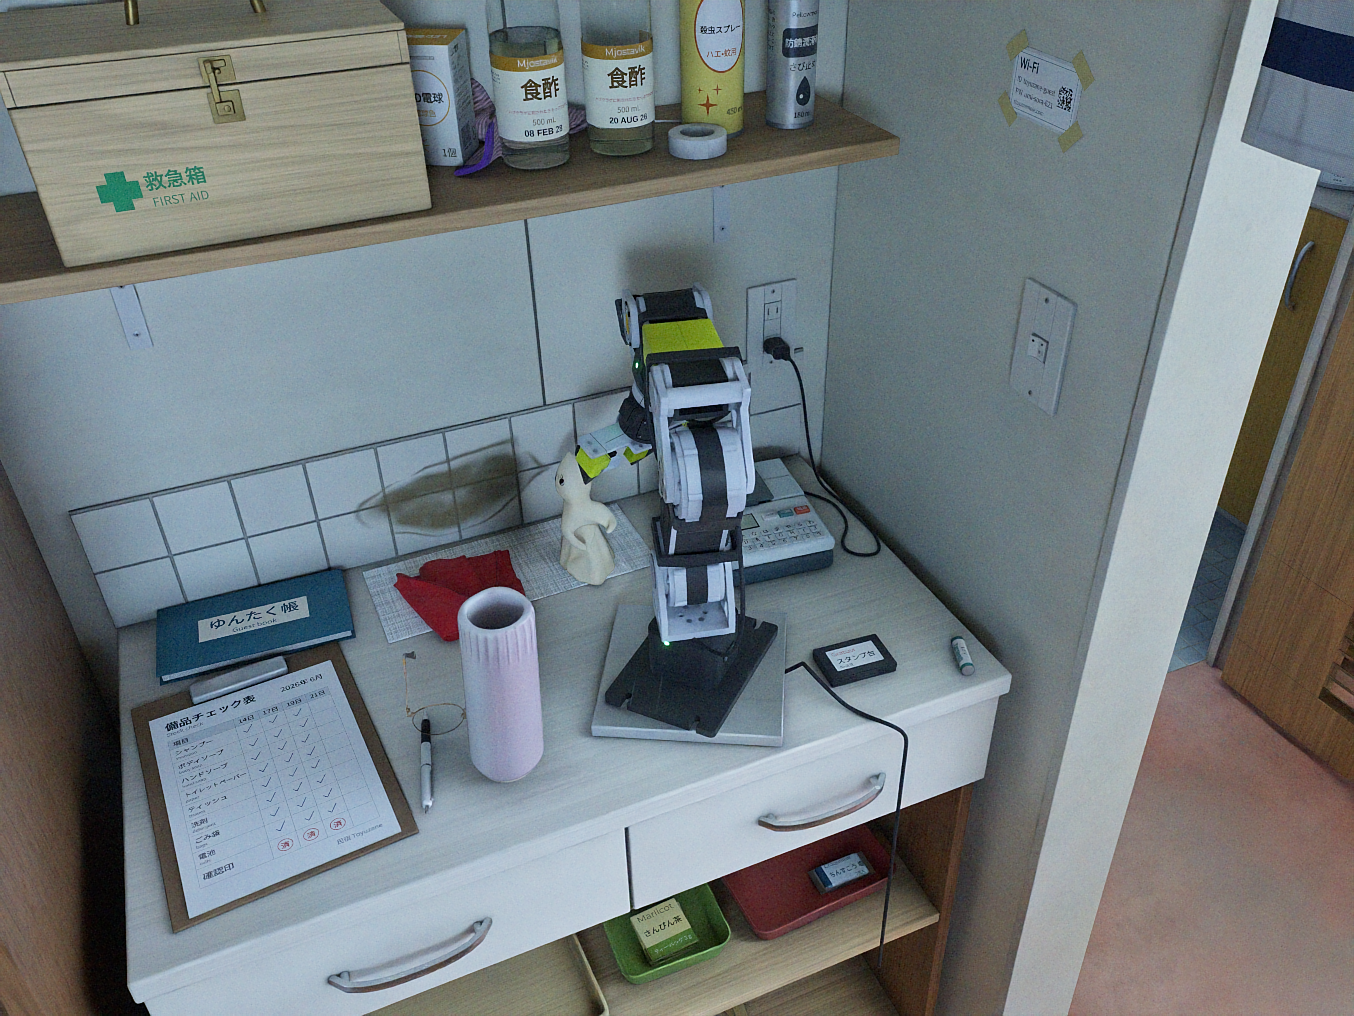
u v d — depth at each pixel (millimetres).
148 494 1283
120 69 880
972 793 1491
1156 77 929
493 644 1019
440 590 1355
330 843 1085
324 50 930
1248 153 906
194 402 1254
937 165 1228
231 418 1279
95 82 878
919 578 1481
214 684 1252
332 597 1365
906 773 1296
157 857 1084
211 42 896
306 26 935
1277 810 2164
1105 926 1968
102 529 1279
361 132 974
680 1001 1438
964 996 1661
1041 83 1049
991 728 1317
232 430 1287
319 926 1031
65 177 903
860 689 1243
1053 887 1425
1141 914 1986
